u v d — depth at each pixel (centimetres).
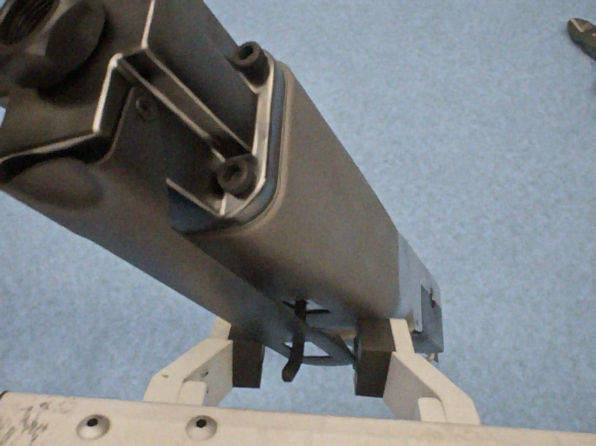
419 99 41.6
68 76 7.0
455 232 36.2
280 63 10.2
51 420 10.0
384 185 38.1
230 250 9.9
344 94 42.1
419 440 10.1
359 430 10.3
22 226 37.7
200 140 8.4
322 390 31.7
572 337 32.6
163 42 6.9
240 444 9.8
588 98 41.0
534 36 44.2
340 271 11.8
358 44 44.6
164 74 7.1
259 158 8.8
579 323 33.0
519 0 46.2
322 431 10.1
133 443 9.6
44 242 37.1
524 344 32.5
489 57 43.3
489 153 39.0
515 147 39.2
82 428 9.7
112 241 8.4
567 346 32.4
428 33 44.8
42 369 33.0
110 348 33.4
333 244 11.1
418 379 12.9
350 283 12.5
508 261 35.1
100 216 7.6
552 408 30.8
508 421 30.6
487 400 31.1
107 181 6.7
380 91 42.1
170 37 7.1
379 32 45.1
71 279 35.7
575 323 33.0
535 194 37.3
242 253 10.0
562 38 44.0
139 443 9.6
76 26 6.7
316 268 11.1
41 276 35.9
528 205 36.9
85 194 7.3
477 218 36.6
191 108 7.8
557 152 38.9
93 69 6.9
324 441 9.9
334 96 42.1
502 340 32.7
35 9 7.4
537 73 42.4
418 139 39.9
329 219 10.9
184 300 34.7
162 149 7.3
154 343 33.5
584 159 38.5
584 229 35.9
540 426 30.4
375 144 39.8
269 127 9.0
